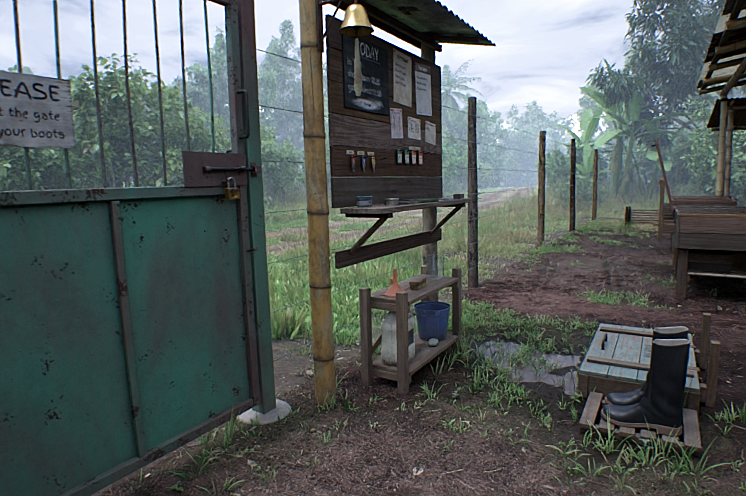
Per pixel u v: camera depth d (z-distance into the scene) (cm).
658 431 175.2
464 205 286.5
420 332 278.0
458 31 270.9
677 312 349.0
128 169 1047.6
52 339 135.4
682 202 598.0
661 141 1706.0
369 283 484.8
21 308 128.0
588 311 361.0
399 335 225.3
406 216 1501.9
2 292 123.8
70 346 139.9
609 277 483.1
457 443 184.0
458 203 275.6
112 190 146.6
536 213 1151.2
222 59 3971.7
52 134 130.4
